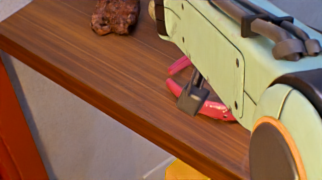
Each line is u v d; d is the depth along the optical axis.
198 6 0.263
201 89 0.467
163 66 0.779
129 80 0.760
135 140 1.549
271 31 0.191
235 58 0.214
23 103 1.034
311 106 0.135
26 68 0.993
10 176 1.107
